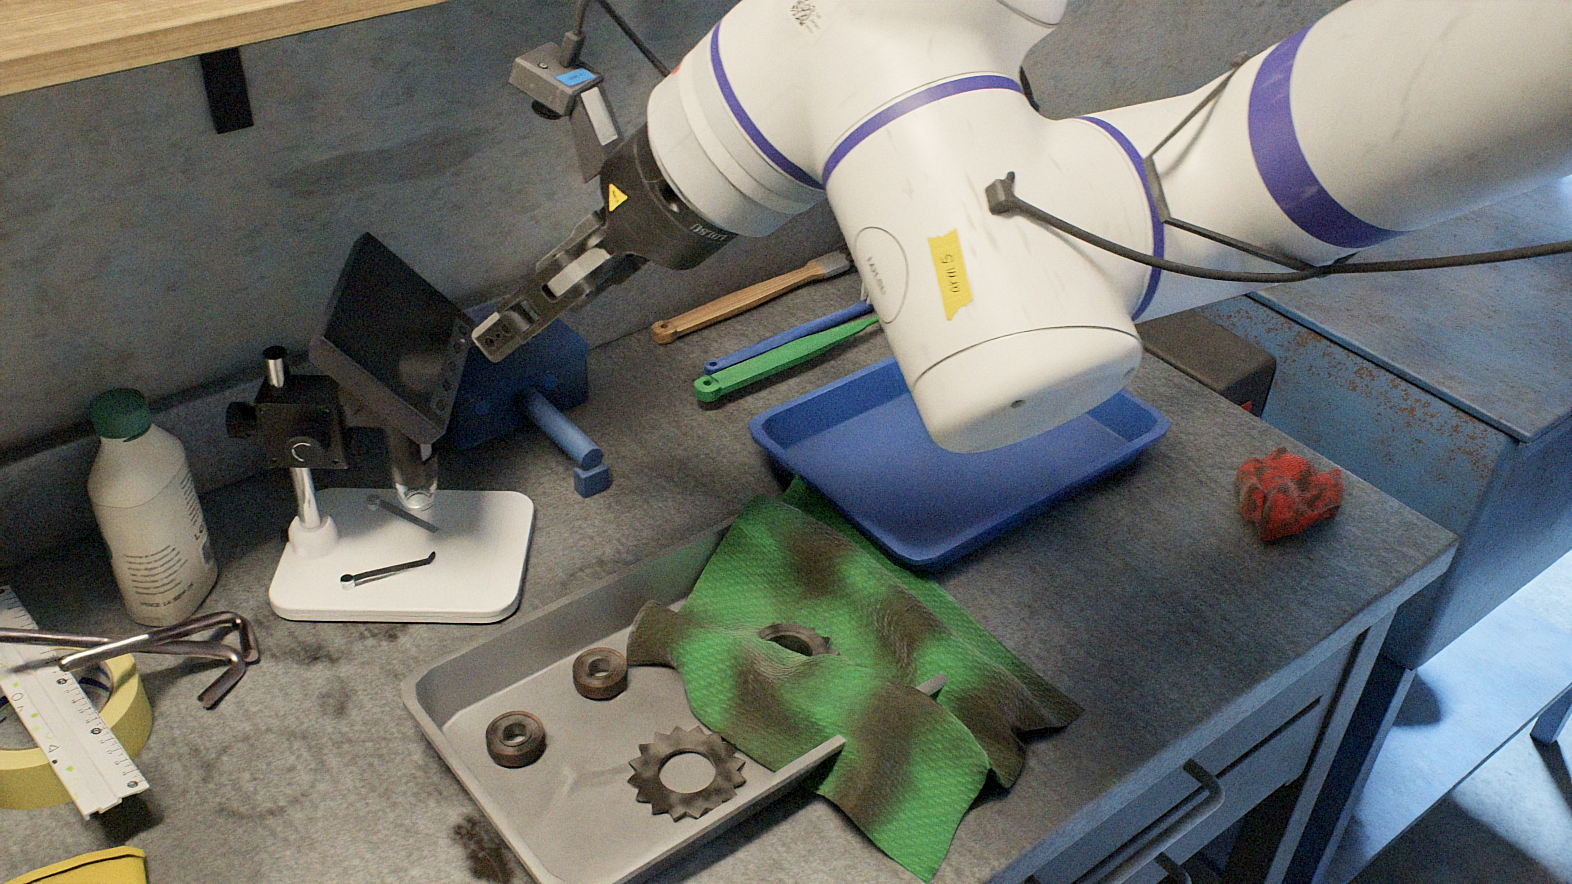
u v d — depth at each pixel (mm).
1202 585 1014
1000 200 587
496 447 1102
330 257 1031
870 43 618
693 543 965
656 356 1209
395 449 916
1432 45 514
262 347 1033
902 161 607
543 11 1039
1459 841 1937
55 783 813
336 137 986
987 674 877
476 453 1095
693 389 1174
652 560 949
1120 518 1068
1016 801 856
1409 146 538
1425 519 1083
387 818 826
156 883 786
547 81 731
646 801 838
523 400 1090
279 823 820
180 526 912
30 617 888
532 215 1126
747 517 970
